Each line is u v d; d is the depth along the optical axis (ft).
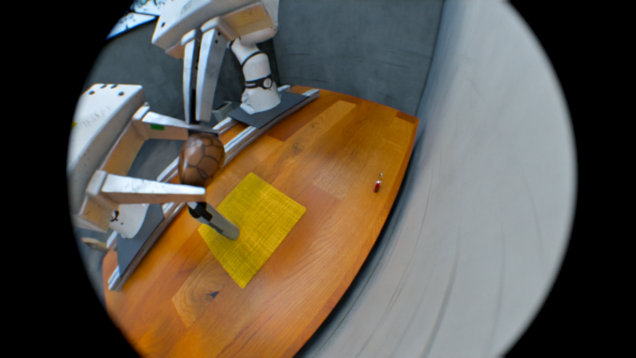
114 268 0.575
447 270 0.240
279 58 8.446
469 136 0.389
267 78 1.633
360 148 1.540
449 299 0.174
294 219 1.098
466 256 0.203
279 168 1.422
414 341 0.166
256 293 0.762
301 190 1.260
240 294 0.746
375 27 4.467
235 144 1.515
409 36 4.013
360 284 1.052
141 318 0.400
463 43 0.536
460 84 0.577
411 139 1.623
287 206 1.167
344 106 2.131
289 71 8.950
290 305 0.724
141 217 0.869
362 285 0.968
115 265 0.602
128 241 0.713
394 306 0.357
